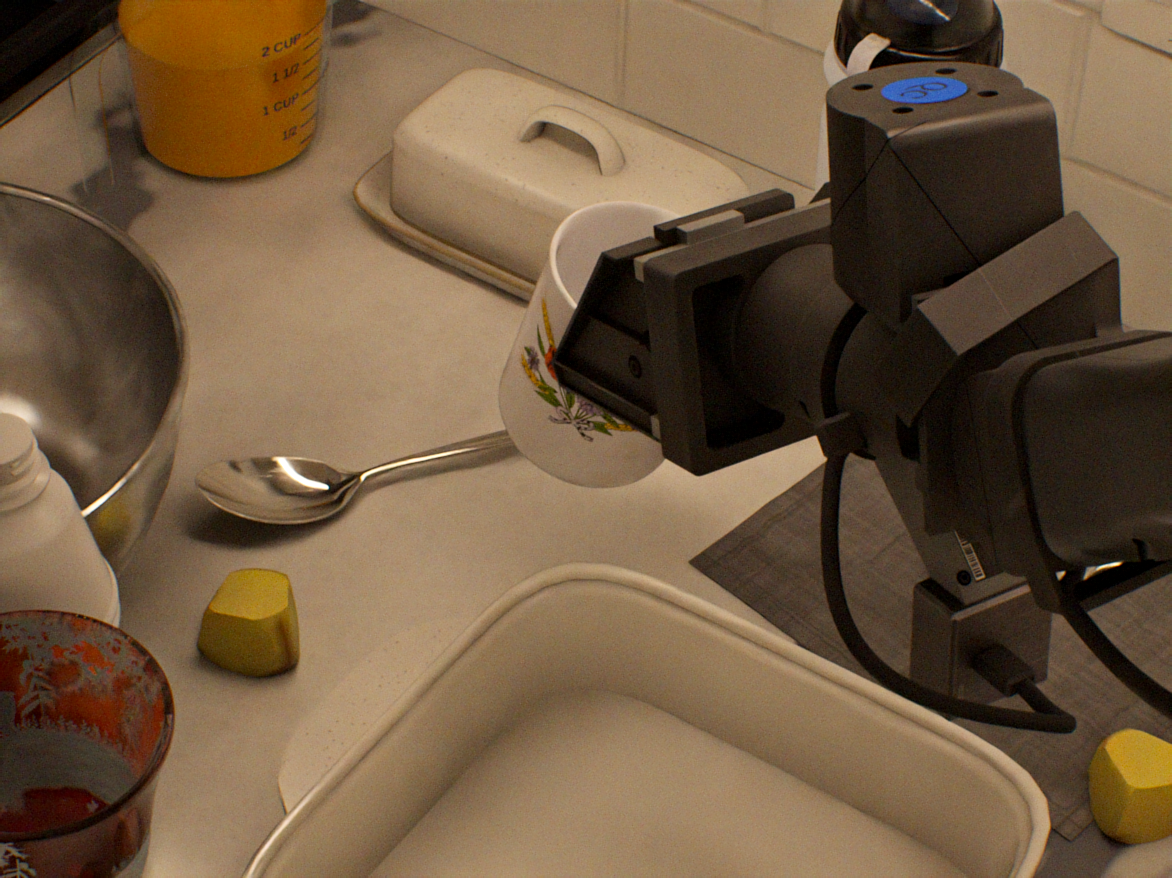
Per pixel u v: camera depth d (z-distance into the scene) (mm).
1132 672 727
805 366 907
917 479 855
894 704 1020
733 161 1343
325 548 1150
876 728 1027
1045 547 781
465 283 1272
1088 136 1217
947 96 850
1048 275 837
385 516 1164
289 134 1306
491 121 1265
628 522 1166
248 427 1200
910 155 827
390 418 1207
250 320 1249
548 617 1066
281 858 967
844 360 894
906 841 1039
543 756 1064
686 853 1032
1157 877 1040
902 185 829
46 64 1435
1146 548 743
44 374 1187
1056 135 841
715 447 957
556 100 1278
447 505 1170
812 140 1310
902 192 830
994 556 833
